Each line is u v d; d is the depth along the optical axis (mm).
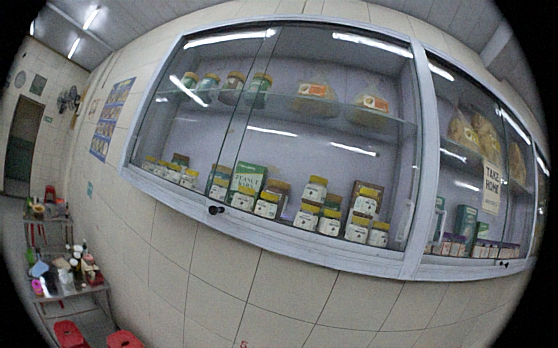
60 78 1370
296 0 819
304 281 576
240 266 643
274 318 572
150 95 619
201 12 1060
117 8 783
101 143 1113
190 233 719
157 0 867
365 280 519
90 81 1856
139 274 778
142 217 816
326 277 560
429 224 294
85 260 807
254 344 562
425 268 278
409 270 290
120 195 906
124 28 1157
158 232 770
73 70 1644
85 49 1315
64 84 1552
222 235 681
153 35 1237
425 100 335
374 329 454
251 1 921
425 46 344
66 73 1483
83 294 542
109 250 895
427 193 309
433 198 302
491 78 369
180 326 661
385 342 416
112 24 1009
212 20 973
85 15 607
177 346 644
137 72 1128
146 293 748
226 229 418
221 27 592
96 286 714
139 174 559
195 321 647
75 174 1329
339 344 477
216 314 630
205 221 435
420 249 292
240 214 423
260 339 563
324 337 503
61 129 1846
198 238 706
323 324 520
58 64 1141
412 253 297
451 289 372
